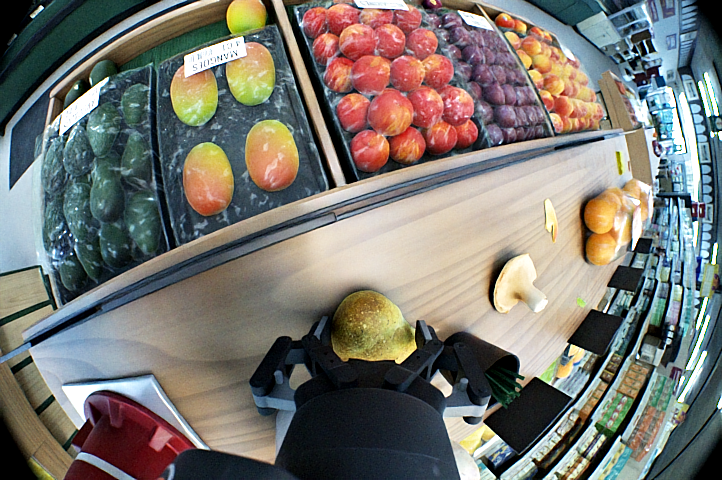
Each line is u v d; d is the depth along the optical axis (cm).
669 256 236.1
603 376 167.6
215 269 18.3
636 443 67.7
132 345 15.3
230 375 18.9
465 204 25.5
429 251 24.4
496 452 159.2
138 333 15.6
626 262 297.5
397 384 10.4
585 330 37.5
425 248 24.2
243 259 19.0
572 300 36.9
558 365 66.8
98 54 17.1
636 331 207.8
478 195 26.0
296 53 29.7
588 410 143.5
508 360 21.6
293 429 6.7
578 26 204.2
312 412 7.2
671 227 291.2
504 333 29.7
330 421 6.4
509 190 27.8
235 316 19.0
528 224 29.5
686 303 135.4
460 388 11.1
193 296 17.7
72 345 11.7
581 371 199.2
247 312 19.3
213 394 18.3
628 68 320.5
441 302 25.4
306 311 21.0
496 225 27.3
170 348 16.9
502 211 27.5
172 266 15.8
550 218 30.6
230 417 18.9
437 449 5.5
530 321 31.8
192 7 23.4
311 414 7.1
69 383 10.6
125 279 15.1
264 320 19.9
